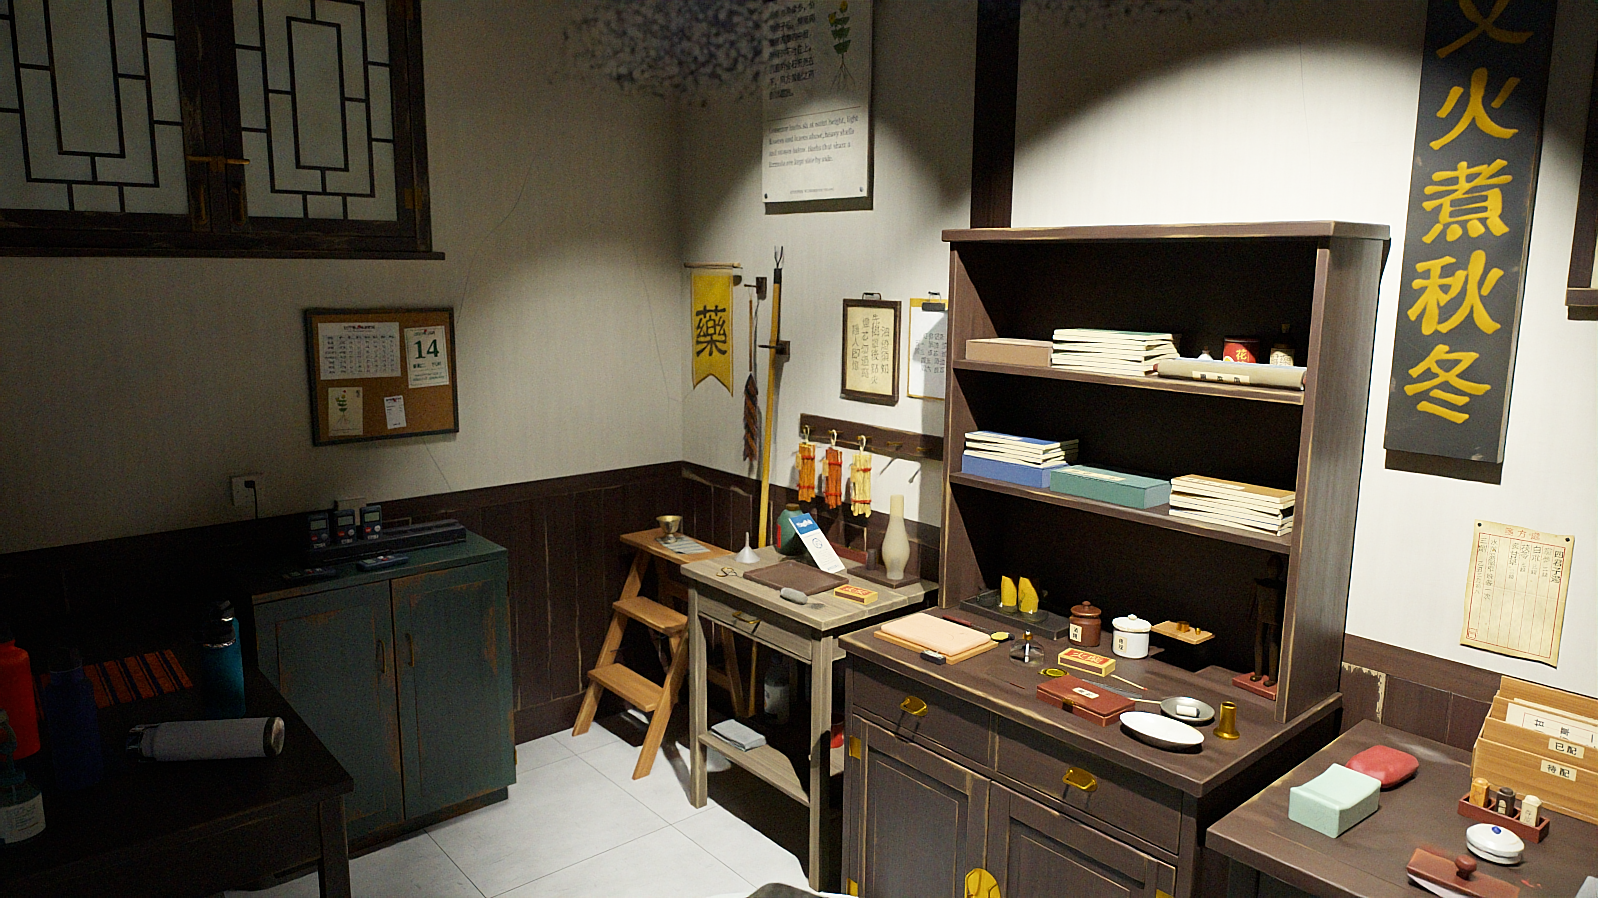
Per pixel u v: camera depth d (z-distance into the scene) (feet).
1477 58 6.057
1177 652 7.814
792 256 11.122
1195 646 7.854
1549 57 5.837
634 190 12.191
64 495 8.906
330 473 10.347
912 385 9.932
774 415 11.635
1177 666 7.538
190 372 9.416
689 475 13.065
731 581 9.905
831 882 9.499
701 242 12.362
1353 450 6.725
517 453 11.655
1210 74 7.418
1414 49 6.408
